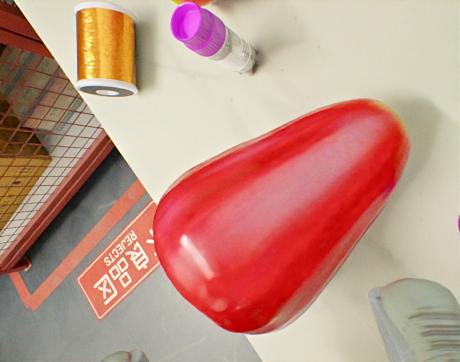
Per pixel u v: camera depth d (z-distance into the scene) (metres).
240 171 0.105
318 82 0.144
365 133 0.103
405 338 0.060
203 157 0.169
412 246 0.131
